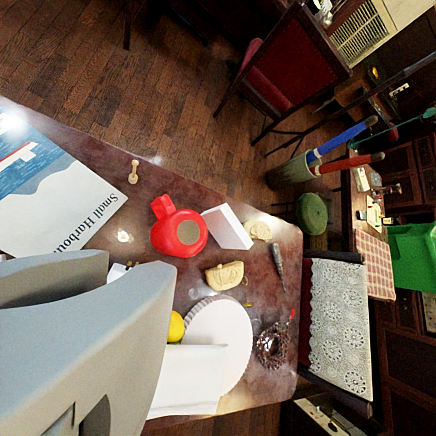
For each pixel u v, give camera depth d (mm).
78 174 369
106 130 1004
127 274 88
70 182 360
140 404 77
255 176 1553
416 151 2105
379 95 1820
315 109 2193
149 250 420
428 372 1548
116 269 294
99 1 1111
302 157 1285
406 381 1635
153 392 94
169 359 329
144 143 1102
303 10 742
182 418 395
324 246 1377
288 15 774
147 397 84
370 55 1822
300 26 795
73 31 1005
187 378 348
